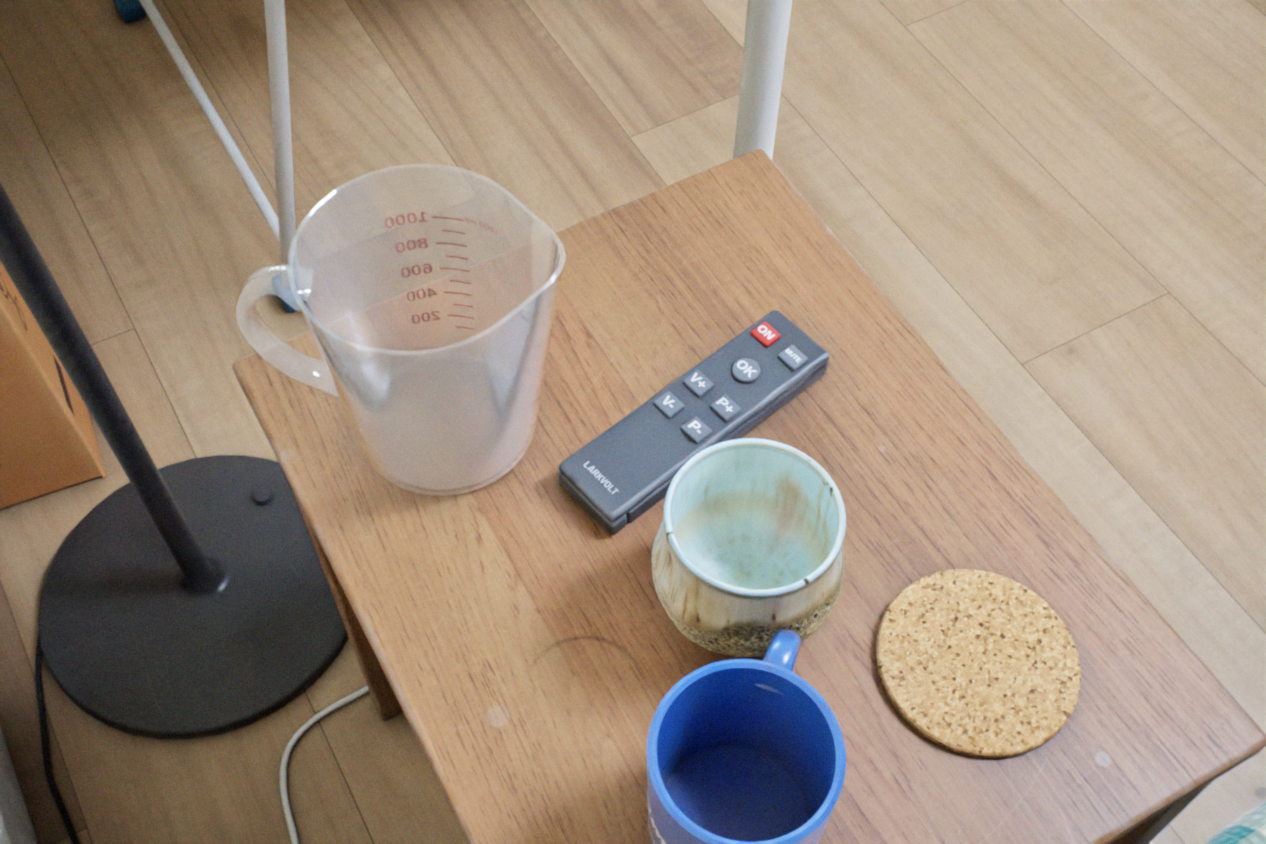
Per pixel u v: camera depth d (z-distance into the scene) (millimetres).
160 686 1203
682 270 845
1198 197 1561
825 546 689
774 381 773
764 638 649
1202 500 1342
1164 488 1349
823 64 1675
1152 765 676
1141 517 1330
